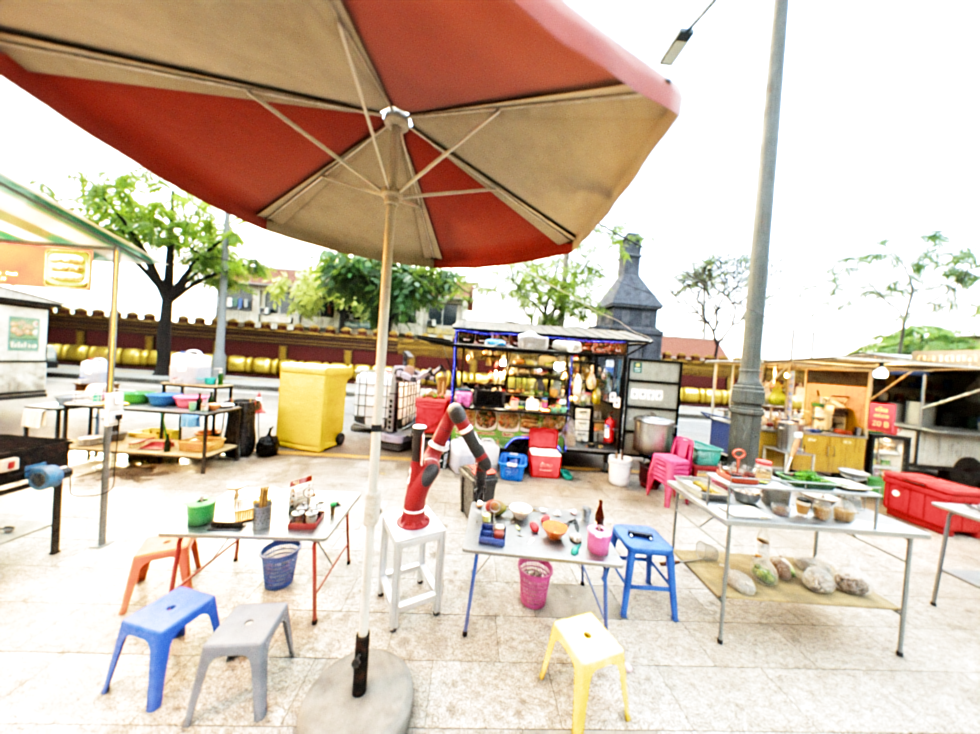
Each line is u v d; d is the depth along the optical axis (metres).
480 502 2.267
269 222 1.855
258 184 1.536
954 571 2.276
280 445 4.897
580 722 1.338
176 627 1.421
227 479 3.617
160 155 1.241
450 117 1.206
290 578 2.091
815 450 4.734
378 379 1.326
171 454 3.699
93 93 0.987
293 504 2.011
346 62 0.993
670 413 4.678
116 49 0.877
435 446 2.149
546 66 0.825
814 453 4.734
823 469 4.738
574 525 2.097
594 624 1.579
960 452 5.211
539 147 1.188
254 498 2.094
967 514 2.176
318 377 4.777
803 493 2.137
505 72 0.885
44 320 5.795
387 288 1.323
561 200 1.460
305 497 2.079
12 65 0.858
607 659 1.409
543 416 4.716
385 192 1.293
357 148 1.444
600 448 4.801
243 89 1.069
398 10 0.747
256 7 0.771
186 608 1.501
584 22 0.639
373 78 1.059
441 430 2.165
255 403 4.411
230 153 1.311
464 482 3.210
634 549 2.039
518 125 1.130
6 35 0.794
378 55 0.950
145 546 1.920
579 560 1.733
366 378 6.086
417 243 2.176
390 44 0.881
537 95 0.980
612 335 4.949
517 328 4.964
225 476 3.694
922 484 3.645
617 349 4.701
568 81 0.876
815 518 1.924
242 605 1.539
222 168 1.377
